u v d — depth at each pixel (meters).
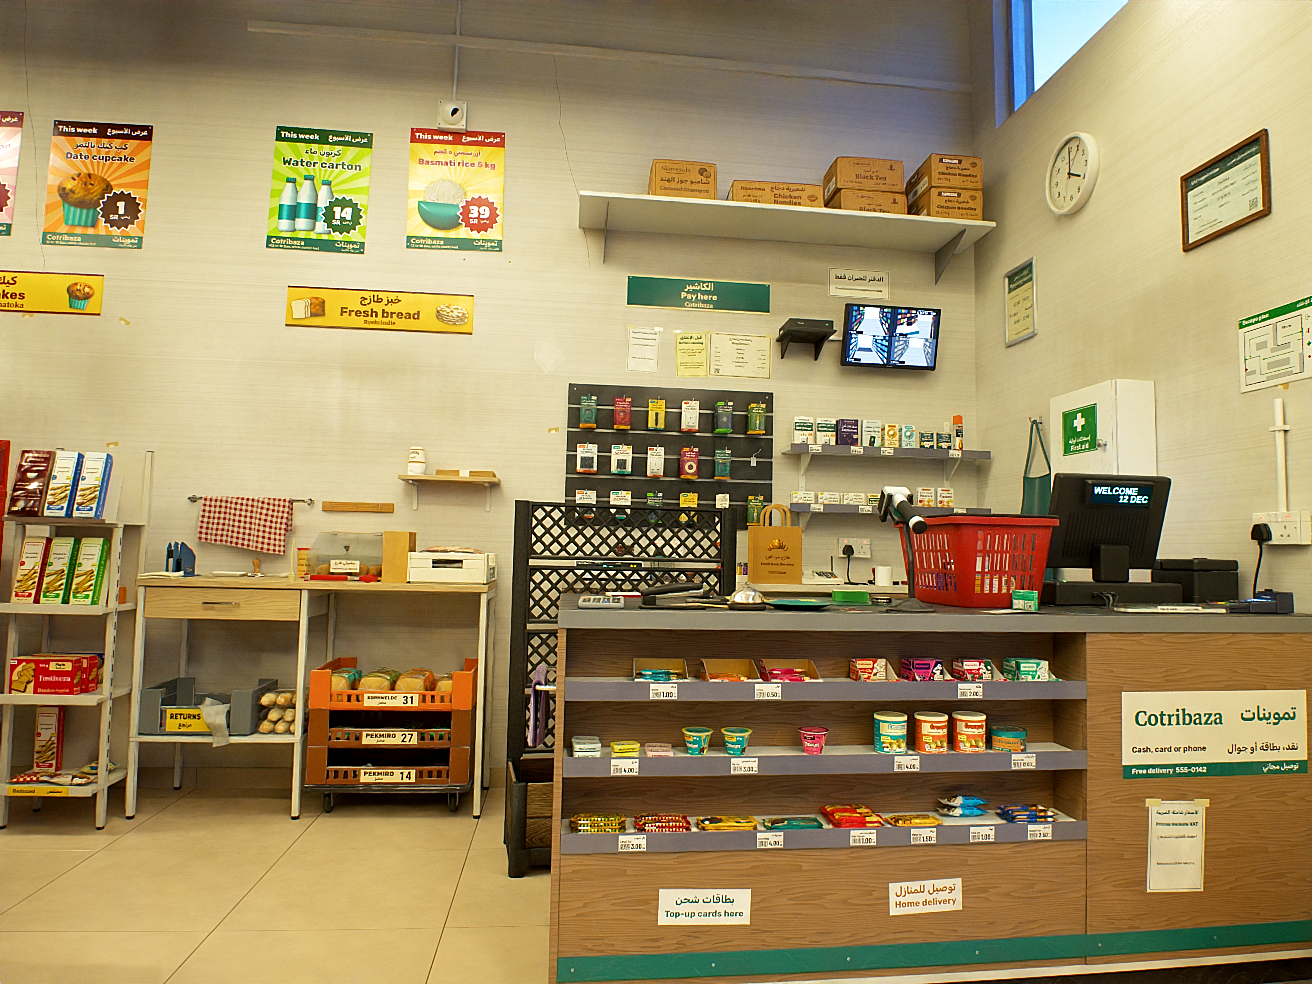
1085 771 1.909
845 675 1.991
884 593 3.811
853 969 1.801
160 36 3.610
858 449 3.679
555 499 3.673
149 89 3.588
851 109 3.982
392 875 2.566
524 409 3.686
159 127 3.581
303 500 3.476
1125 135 2.893
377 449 3.596
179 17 3.626
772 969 1.780
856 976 1.808
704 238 3.844
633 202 3.484
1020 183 3.592
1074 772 1.951
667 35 3.897
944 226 3.654
